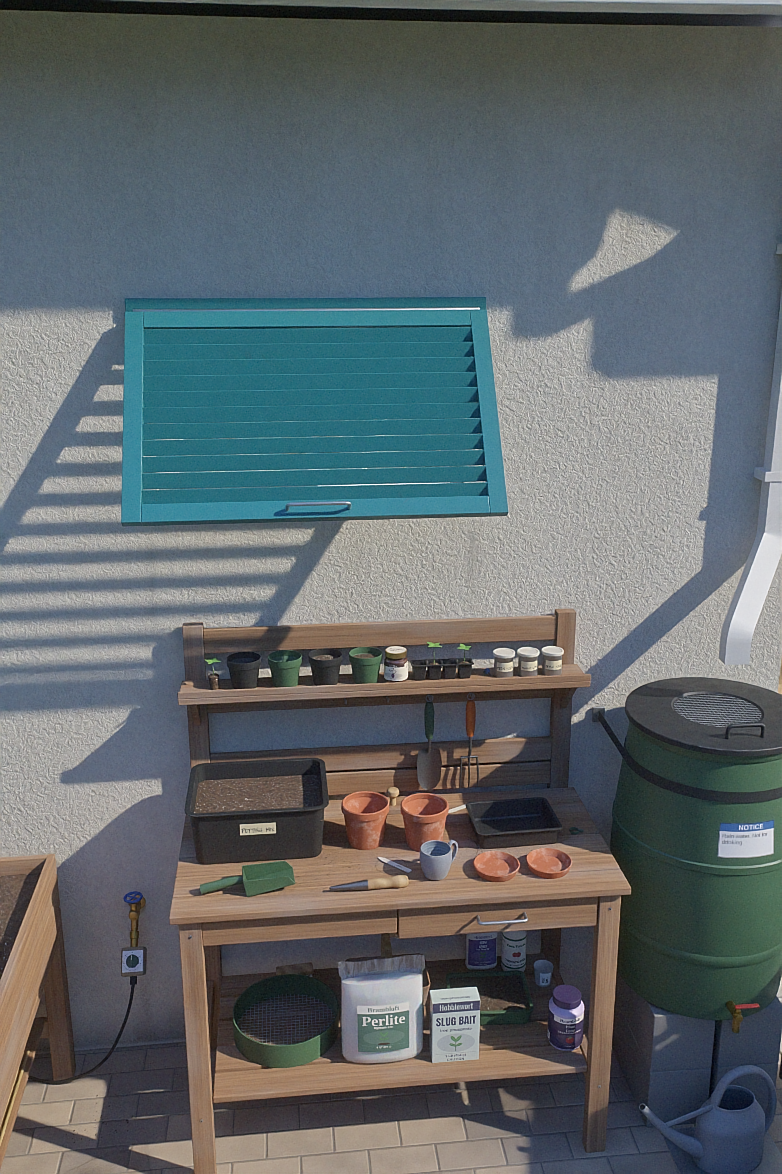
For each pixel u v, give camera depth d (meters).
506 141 2.913
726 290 3.095
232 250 2.915
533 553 3.261
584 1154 3.171
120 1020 3.572
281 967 3.473
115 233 2.871
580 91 2.897
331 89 2.828
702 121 2.954
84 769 3.302
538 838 3.101
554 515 3.233
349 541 3.186
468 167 2.921
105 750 3.291
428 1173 3.106
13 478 3.026
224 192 2.871
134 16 2.731
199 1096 2.968
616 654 3.388
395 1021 3.072
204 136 2.827
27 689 3.208
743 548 3.332
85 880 3.410
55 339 2.931
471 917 2.905
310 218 2.914
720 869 2.948
